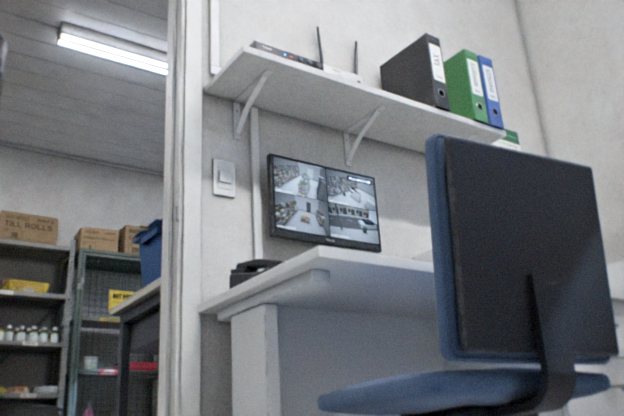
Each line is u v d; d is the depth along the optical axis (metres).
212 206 1.964
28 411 2.354
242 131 2.124
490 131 2.446
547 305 1.184
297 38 2.415
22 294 4.686
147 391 5.392
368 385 1.277
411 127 2.382
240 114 2.143
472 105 2.413
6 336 4.596
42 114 5.006
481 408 1.225
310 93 2.118
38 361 4.998
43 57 4.310
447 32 2.987
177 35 2.144
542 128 3.168
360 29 2.640
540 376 1.214
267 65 1.953
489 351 1.115
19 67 4.403
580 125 2.991
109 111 5.017
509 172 1.251
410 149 2.558
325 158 2.292
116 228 5.713
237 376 1.644
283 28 2.391
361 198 2.224
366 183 2.262
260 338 1.577
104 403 5.169
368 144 2.441
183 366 1.733
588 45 3.022
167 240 1.896
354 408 1.342
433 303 1.854
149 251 2.450
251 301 1.634
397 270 1.486
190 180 1.937
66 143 5.478
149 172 6.056
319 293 1.662
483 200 1.199
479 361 1.137
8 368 4.866
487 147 1.241
